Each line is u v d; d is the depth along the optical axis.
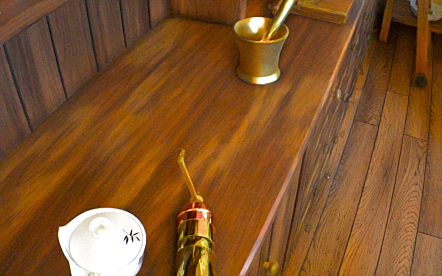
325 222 1.672
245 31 0.801
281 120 0.723
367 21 1.905
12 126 0.655
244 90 0.787
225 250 0.532
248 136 0.693
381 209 1.714
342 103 1.638
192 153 0.663
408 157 1.945
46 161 0.649
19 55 0.626
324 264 1.526
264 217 0.571
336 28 0.982
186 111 0.741
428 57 2.659
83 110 0.746
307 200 1.353
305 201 1.298
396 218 1.676
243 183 0.617
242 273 0.509
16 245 0.528
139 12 0.912
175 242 0.541
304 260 1.542
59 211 0.575
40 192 0.600
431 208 1.708
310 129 0.710
